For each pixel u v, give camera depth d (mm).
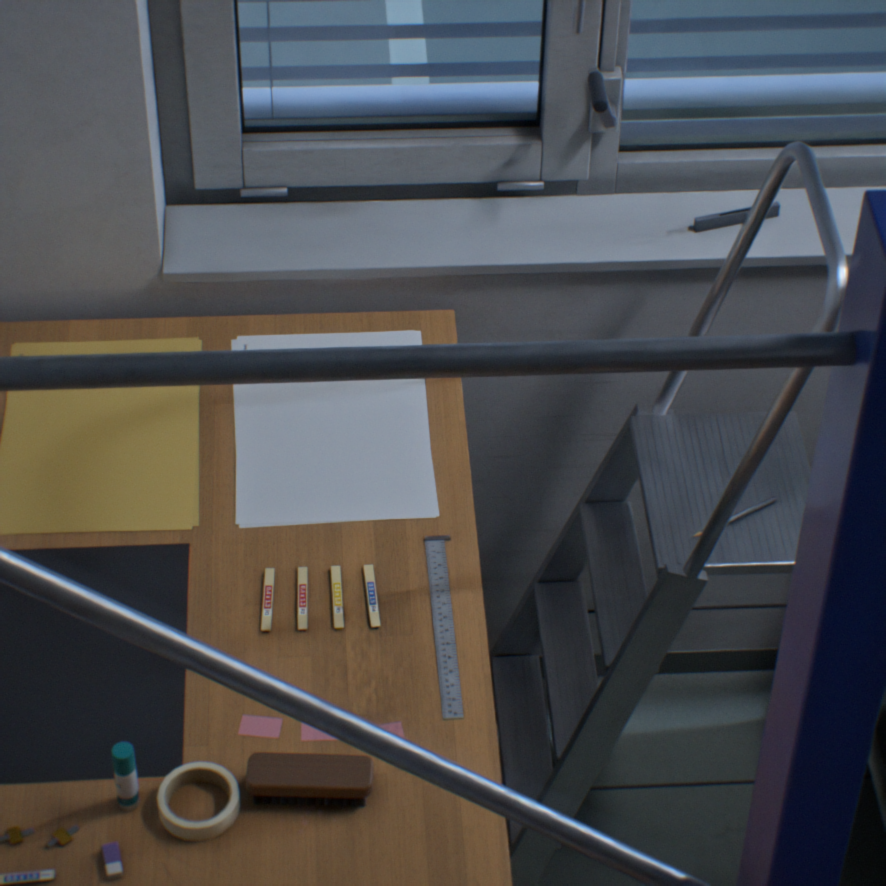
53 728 2708
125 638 1575
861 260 1408
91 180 3125
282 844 2590
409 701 2747
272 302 3300
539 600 3550
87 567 2901
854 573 1528
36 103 3030
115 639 2812
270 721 2720
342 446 3072
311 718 1648
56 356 1407
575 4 3089
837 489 1491
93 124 3060
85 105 3037
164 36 3170
